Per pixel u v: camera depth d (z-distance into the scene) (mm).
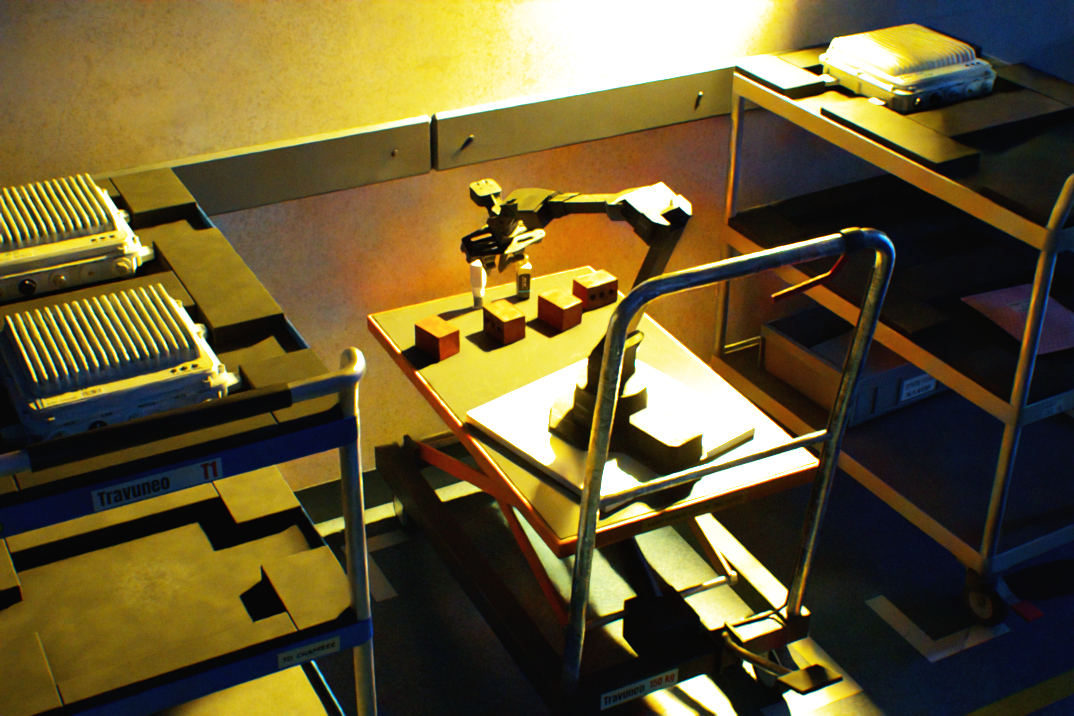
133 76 2543
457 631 2873
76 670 2012
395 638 2855
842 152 3394
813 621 2905
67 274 2202
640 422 2465
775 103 2955
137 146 2603
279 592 2113
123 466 1794
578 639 2377
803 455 2512
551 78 2938
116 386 1871
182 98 2602
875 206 3329
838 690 2737
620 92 3004
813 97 2964
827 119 2829
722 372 3369
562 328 2873
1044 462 3044
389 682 2750
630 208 2285
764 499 3255
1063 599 2967
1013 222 2473
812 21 3180
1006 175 2632
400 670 2778
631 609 2598
